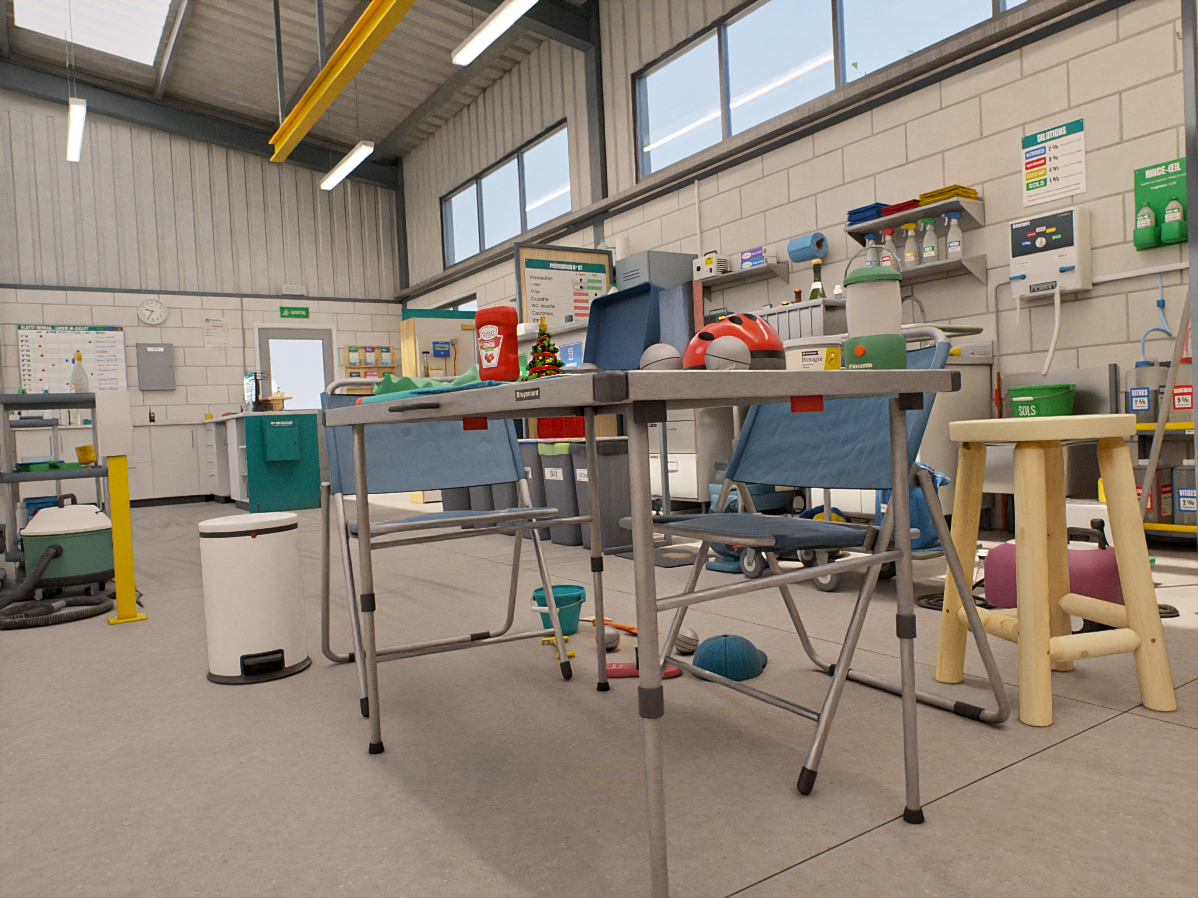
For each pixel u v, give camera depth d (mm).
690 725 1790
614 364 1942
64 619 3181
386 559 4423
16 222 9041
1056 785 1424
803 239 5177
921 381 1247
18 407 4195
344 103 9708
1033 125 4146
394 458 2297
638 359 1852
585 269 6218
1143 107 3736
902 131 4763
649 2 6662
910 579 1308
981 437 1785
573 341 5067
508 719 1883
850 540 1510
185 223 9936
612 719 1850
